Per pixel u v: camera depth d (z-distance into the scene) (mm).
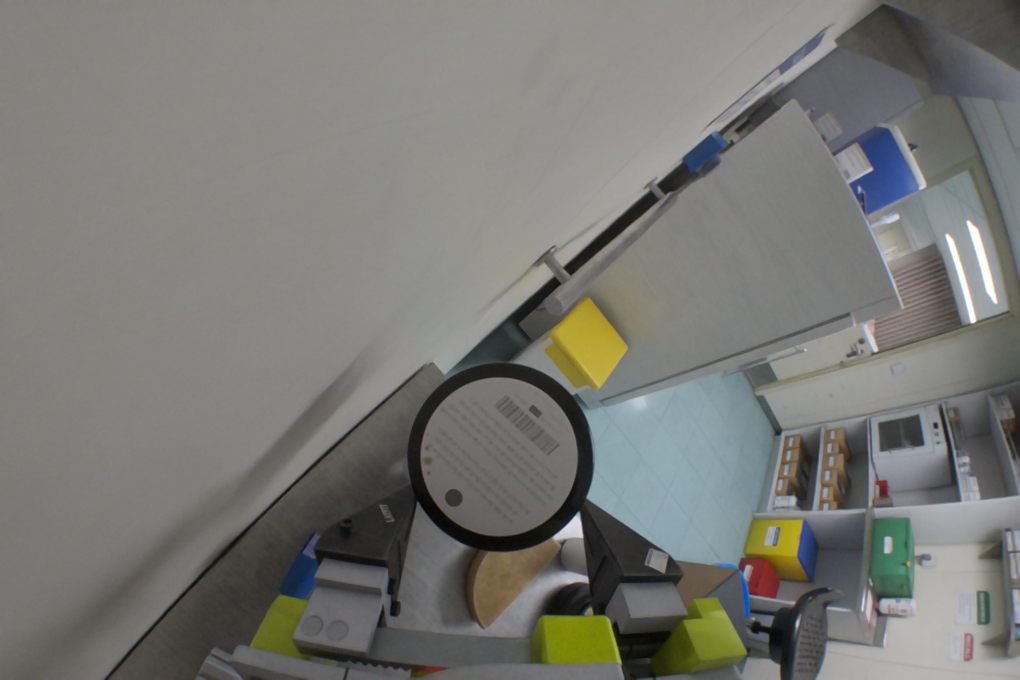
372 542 107
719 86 184
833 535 1864
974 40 99
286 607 94
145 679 192
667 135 235
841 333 1959
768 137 572
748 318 888
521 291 628
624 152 187
